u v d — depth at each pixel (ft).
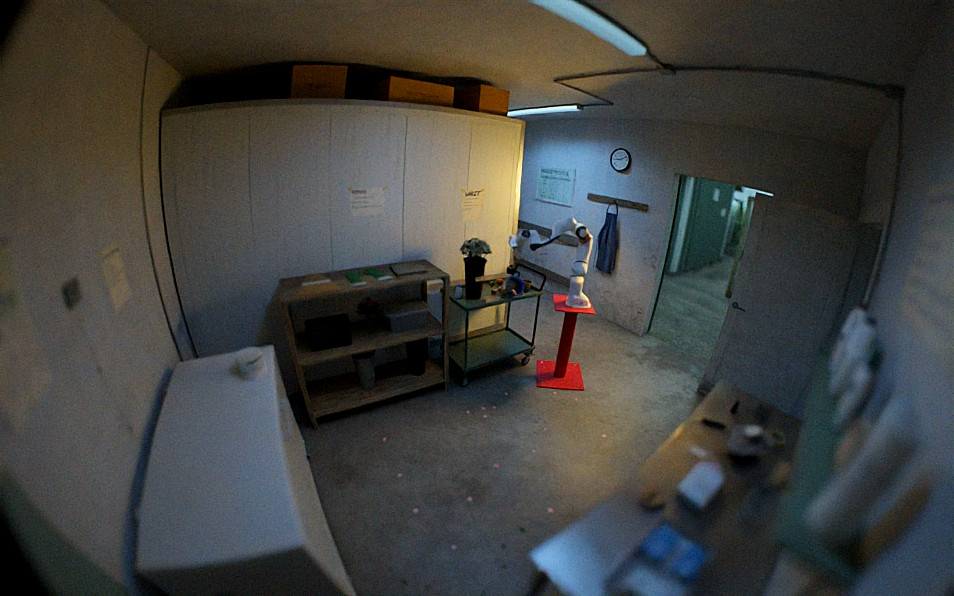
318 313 7.500
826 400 2.226
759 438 3.289
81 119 1.329
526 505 5.612
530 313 14.422
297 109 5.643
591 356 11.333
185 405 3.232
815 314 6.124
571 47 5.366
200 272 5.332
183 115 4.052
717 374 8.732
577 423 8.061
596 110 11.274
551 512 5.454
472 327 10.775
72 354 1.355
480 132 8.599
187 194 4.686
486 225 9.793
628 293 13.282
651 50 4.699
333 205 6.940
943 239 1.006
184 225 4.823
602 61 5.876
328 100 5.980
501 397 8.947
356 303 8.081
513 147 9.416
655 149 11.116
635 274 12.872
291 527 2.245
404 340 7.618
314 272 7.145
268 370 4.550
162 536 1.409
